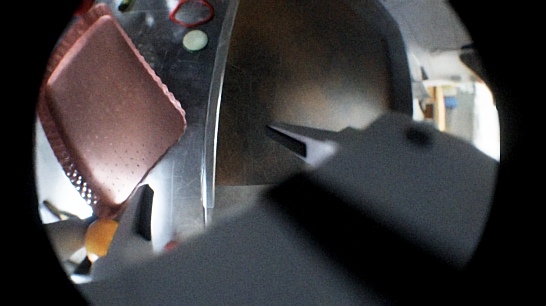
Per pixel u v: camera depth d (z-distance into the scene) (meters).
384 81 0.372
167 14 0.153
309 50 0.254
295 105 0.250
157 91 0.168
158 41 0.158
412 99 0.339
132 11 0.126
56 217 0.081
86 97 0.119
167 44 0.164
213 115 0.134
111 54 0.127
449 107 1.134
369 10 0.291
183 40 0.168
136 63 0.149
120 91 0.145
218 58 0.129
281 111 0.241
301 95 0.253
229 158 0.217
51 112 0.081
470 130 0.904
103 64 0.124
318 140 0.054
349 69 0.300
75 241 0.073
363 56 0.323
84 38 0.092
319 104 0.270
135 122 0.160
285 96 0.242
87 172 0.128
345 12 0.294
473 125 0.774
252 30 0.210
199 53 0.185
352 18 0.306
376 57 0.353
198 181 0.202
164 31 0.158
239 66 0.209
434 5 0.147
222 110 0.207
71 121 0.109
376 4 0.255
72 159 0.113
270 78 0.229
